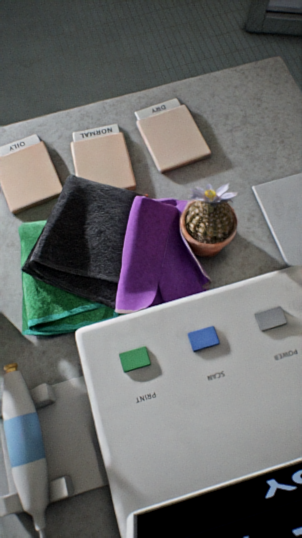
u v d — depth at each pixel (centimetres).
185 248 50.5
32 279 47.6
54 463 42.6
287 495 28.6
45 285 47.5
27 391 42.1
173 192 54.1
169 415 38.4
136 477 36.6
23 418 40.3
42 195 53.7
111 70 162.8
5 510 38.4
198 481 36.3
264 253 50.5
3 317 48.9
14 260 51.5
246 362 39.8
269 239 51.1
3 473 42.9
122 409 38.7
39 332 47.1
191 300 42.3
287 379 39.1
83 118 59.0
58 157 56.8
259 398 38.6
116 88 159.4
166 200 50.6
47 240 46.4
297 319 41.1
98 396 39.3
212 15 171.3
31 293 46.9
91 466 42.3
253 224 51.9
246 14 170.7
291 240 50.3
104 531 40.6
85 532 40.7
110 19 172.9
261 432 37.5
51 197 53.7
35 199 53.5
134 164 55.9
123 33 169.7
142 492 36.2
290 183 53.1
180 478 36.5
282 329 40.8
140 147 56.8
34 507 38.2
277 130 56.9
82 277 46.5
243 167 55.0
